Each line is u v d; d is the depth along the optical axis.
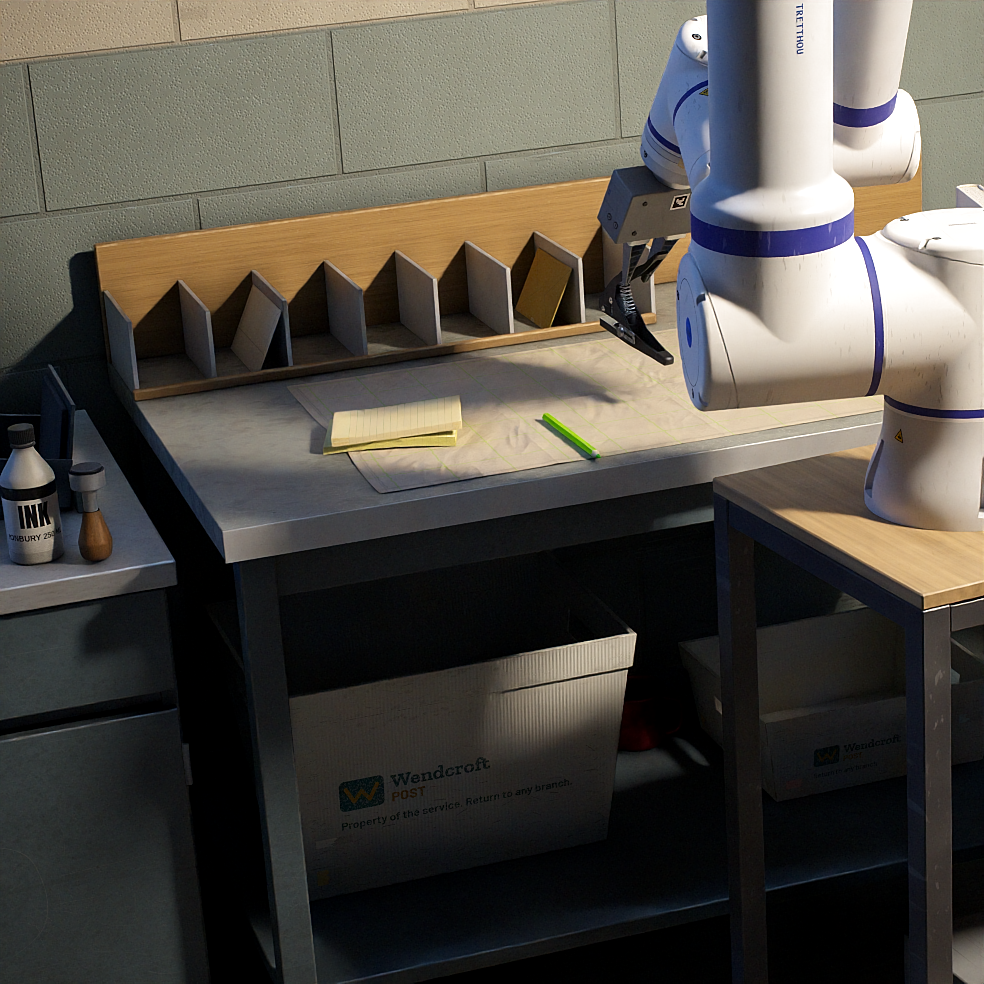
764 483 2.607
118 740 2.773
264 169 3.308
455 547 2.751
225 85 3.259
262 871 3.132
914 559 2.369
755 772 2.727
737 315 2.363
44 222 3.239
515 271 3.414
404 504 2.671
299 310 3.335
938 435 2.429
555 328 3.247
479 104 3.373
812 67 2.293
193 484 2.775
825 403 2.900
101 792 2.785
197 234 3.263
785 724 3.165
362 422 2.882
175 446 2.914
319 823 3.004
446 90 3.353
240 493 2.734
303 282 3.326
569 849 3.133
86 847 2.799
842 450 2.816
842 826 3.143
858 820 3.156
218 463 2.841
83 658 2.733
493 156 3.400
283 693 2.728
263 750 2.741
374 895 3.051
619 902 2.993
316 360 3.228
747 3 2.264
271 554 2.641
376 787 3.008
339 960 2.905
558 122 3.414
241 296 3.305
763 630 3.454
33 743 2.744
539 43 3.373
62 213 3.243
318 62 3.288
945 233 2.401
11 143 3.196
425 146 3.366
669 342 3.195
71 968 2.837
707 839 3.134
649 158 2.768
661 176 2.766
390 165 3.359
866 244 2.410
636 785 3.294
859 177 2.627
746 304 2.361
